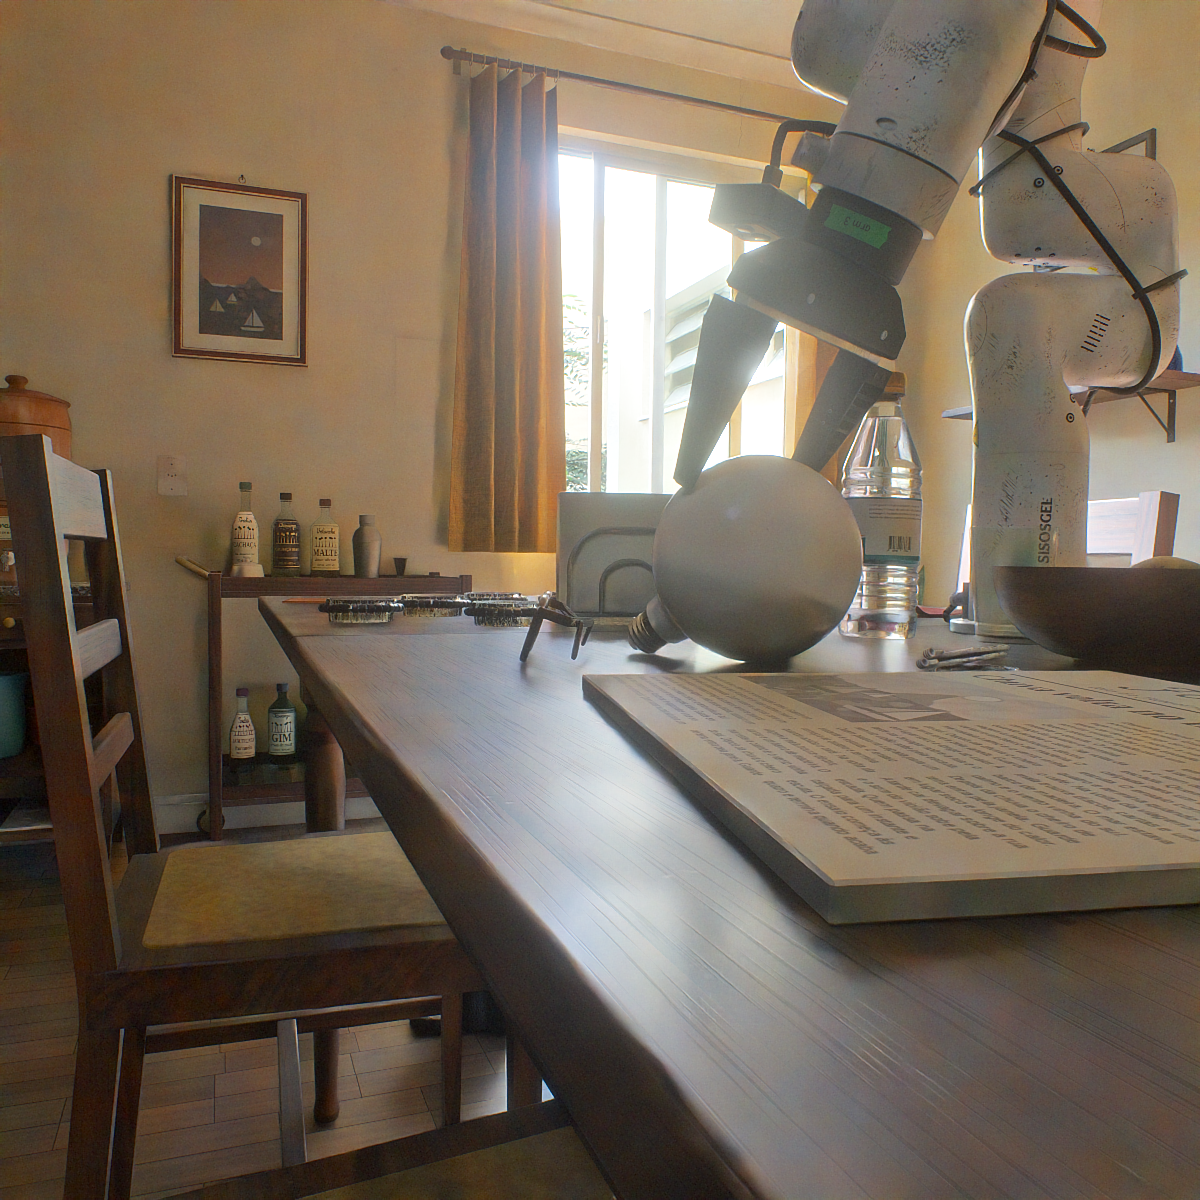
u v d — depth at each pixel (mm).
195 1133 1355
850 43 550
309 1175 571
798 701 367
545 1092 1479
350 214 2943
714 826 222
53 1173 1257
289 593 2459
